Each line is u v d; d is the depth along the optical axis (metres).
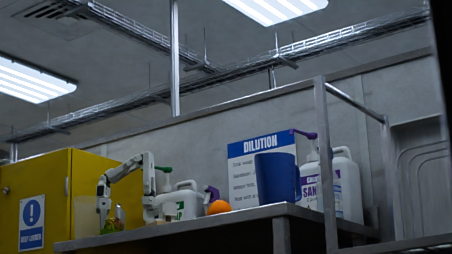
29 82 6.663
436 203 2.186
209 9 5.675
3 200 2.962
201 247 2.506
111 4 5.539
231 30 6.029
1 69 6.363
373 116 2.451
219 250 2.576
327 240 2.040
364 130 2.653
